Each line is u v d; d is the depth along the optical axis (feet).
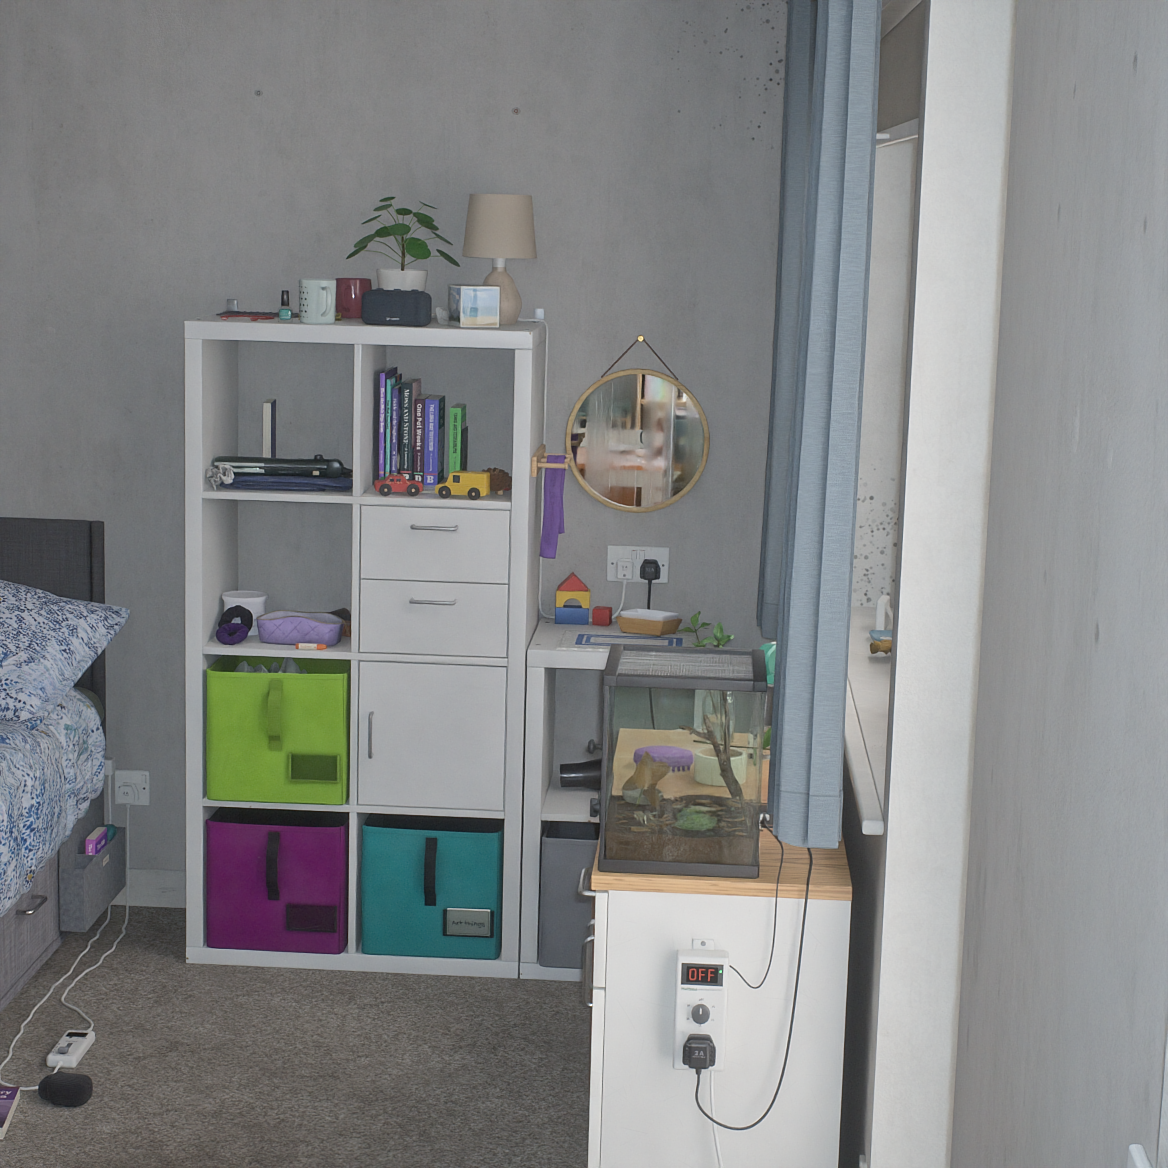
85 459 18.084
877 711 13.087
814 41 15.231
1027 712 6.178
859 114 10.215
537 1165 13.928
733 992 11.230
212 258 17.752
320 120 17.521
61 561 17.933
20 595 16.989
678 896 11.164
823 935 11.153
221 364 17.202
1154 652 4.457
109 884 17.693
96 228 17.767
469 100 17.427
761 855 11.573
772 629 15.732
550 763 17.843
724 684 11.007
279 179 17.617
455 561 16.683
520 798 16.951
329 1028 16.078
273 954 17.273
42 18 17.517
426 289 17.692
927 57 10.047
